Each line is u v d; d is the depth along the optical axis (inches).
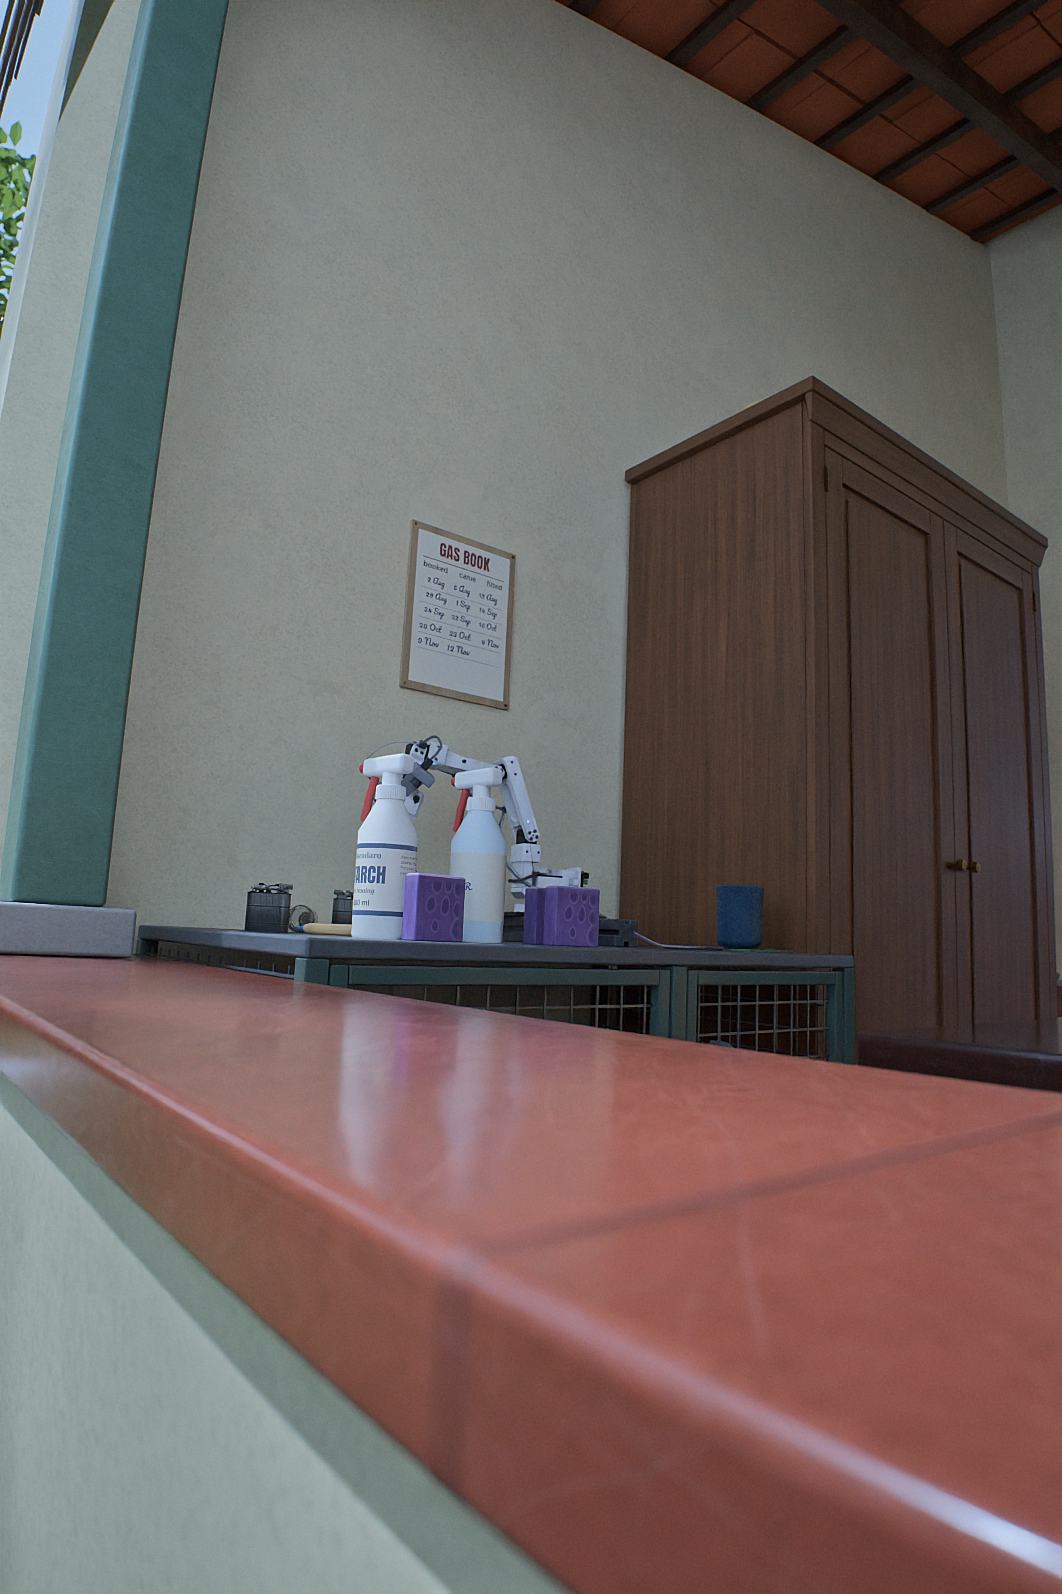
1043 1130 10.24
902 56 89.76
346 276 65.64
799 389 66.02
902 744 69.42
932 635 74.18
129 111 48.67
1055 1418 3.77
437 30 73.20
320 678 61.54
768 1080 13.63
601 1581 4.38
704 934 67.71
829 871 61.95
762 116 102.19
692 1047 17.62
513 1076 13.10
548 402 76.82
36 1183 18.68
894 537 71.77
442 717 67.29
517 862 59.53
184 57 50.66
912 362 117.93
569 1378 4.76
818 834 61.41
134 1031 16.00
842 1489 3.51
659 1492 4.19
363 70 68.20
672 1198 7.14
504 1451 5.08
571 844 73.77
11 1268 19.87
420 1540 6.87
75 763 44.14
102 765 44.91
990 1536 3.09
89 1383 14.22
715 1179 7.76
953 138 110.17
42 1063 15.80
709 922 67.48
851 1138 9.61
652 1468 4.24
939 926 70.61
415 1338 5.90
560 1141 9.02
